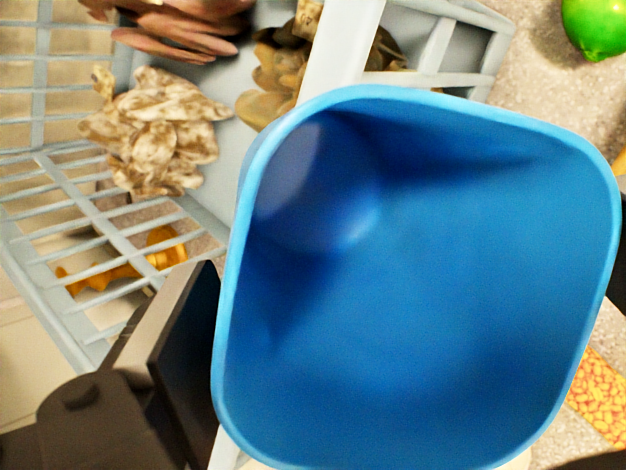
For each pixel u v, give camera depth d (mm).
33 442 67
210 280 103
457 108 76
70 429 60
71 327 474
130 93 614
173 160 617
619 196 84
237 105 435
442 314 132
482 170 119
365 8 194
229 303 77
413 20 439
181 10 493
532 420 97
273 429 93
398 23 449
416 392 115
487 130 95
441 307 133
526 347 104
